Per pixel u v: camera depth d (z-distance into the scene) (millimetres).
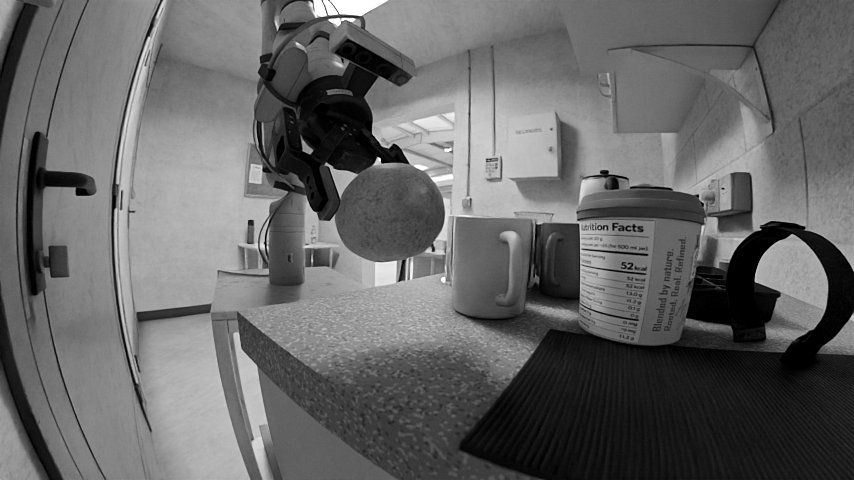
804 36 142
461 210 2338
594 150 1723
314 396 149
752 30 240
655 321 163
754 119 345
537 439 91
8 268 80
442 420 111
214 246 2476
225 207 2555
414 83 2617
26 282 113
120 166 856
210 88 2240
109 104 429
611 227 185
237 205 2664
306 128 222
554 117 1733
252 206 2809
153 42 1008
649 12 319
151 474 425
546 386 131
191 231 2269
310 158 192
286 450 190
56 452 83
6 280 76
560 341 191
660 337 163
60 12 87
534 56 1923
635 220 171
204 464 713
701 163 742
